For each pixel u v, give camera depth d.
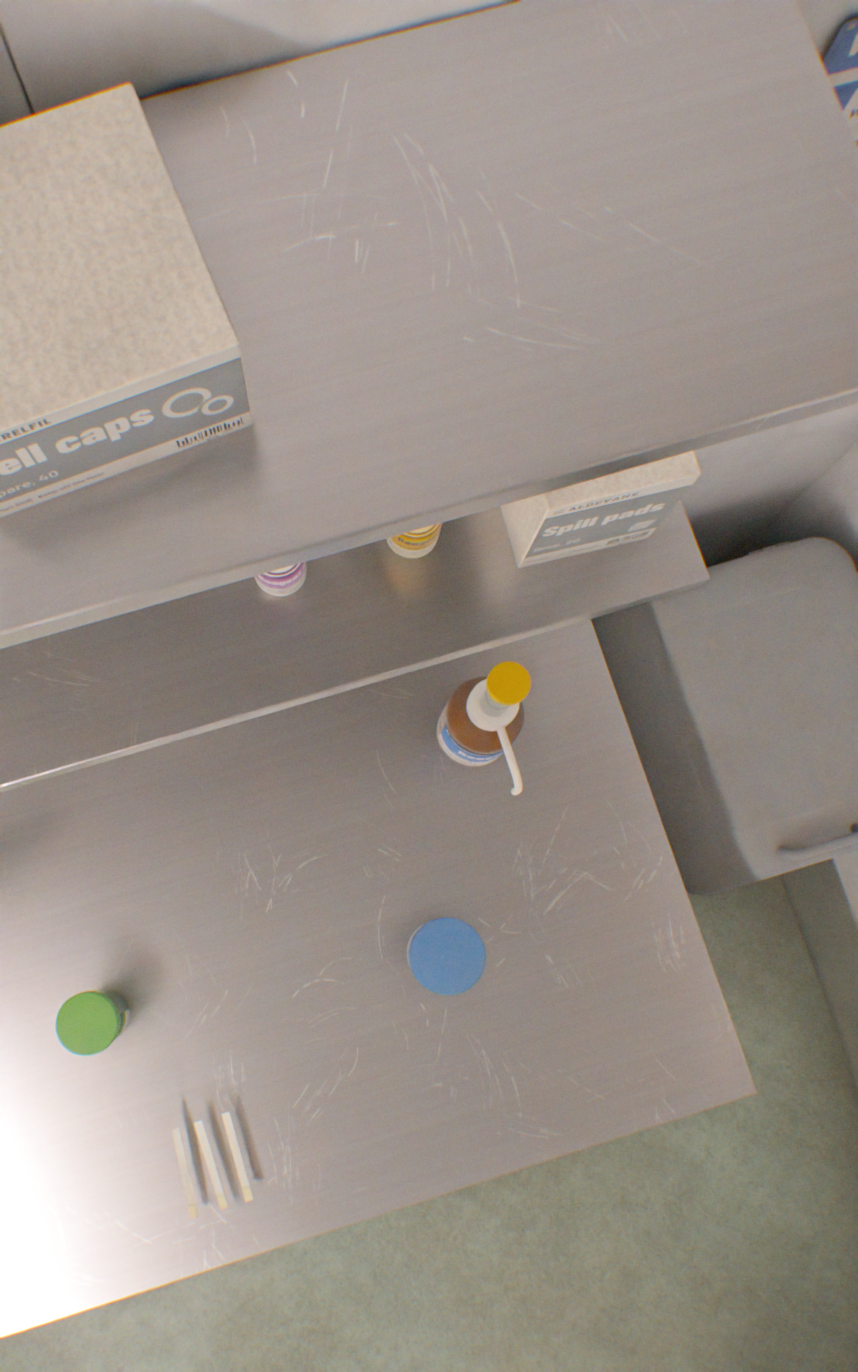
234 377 0.436
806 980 2.076
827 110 0.511
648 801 1.222
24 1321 1.128
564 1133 1.164
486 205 0.501
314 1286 1.978
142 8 0.467
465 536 0.810
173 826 1.212
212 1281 1.977
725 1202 2.009
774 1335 1.973
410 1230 1.995
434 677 1.243
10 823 1.210
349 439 0.482
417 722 1.234
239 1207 1.148
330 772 1.224
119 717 0.785
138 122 0.428
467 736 1.102
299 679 0.791
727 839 1.375
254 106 0.508
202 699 0.788
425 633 0.798
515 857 1.210
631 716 1.408
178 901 1.199
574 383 0.488
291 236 0.498
